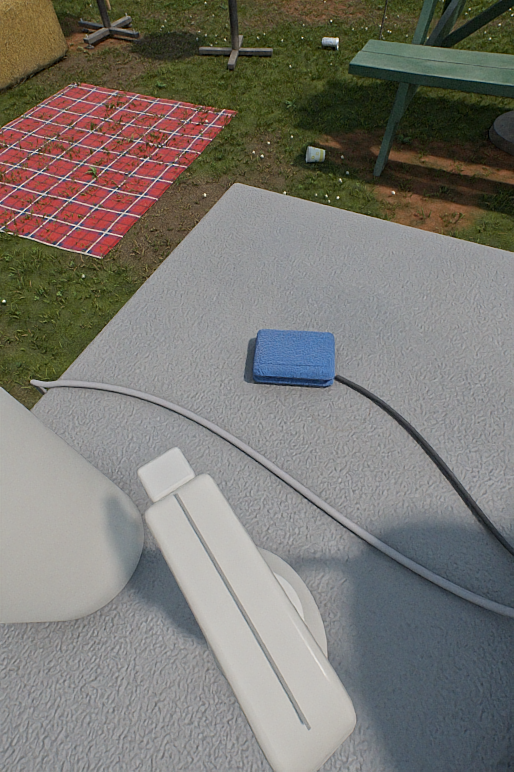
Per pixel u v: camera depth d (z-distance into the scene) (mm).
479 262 545
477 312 494
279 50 2949
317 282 528
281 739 89
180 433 407
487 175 1986
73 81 2650
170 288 526
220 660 96
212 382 441
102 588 292
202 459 391
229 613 101
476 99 2414
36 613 246
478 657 300
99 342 476
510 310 495
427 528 351
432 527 351
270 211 618
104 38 3102
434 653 301
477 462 385
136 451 396
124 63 2843
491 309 496
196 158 2124
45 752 276
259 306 505
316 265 547
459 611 316
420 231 585
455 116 2334
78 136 2265
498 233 1722
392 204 1865
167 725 281
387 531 350
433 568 333
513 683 292
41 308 1520
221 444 400
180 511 114
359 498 367
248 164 2068
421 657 300
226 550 109
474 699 287
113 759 272
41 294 1563
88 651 305
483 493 368
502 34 2986
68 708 287
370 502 365
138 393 426
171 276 539
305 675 95
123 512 307
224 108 2448
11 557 185
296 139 2223
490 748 273
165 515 113
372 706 285
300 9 3428
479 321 486
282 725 90
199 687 292
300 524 355
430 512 359
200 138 2235
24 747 277
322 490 372
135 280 1600
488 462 384
